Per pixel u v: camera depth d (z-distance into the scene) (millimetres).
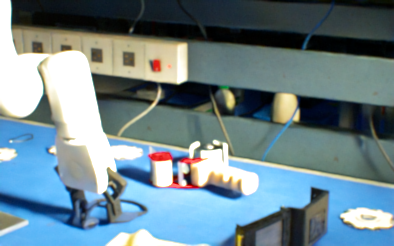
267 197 1505
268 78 1649
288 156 1763
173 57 1706
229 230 1348
